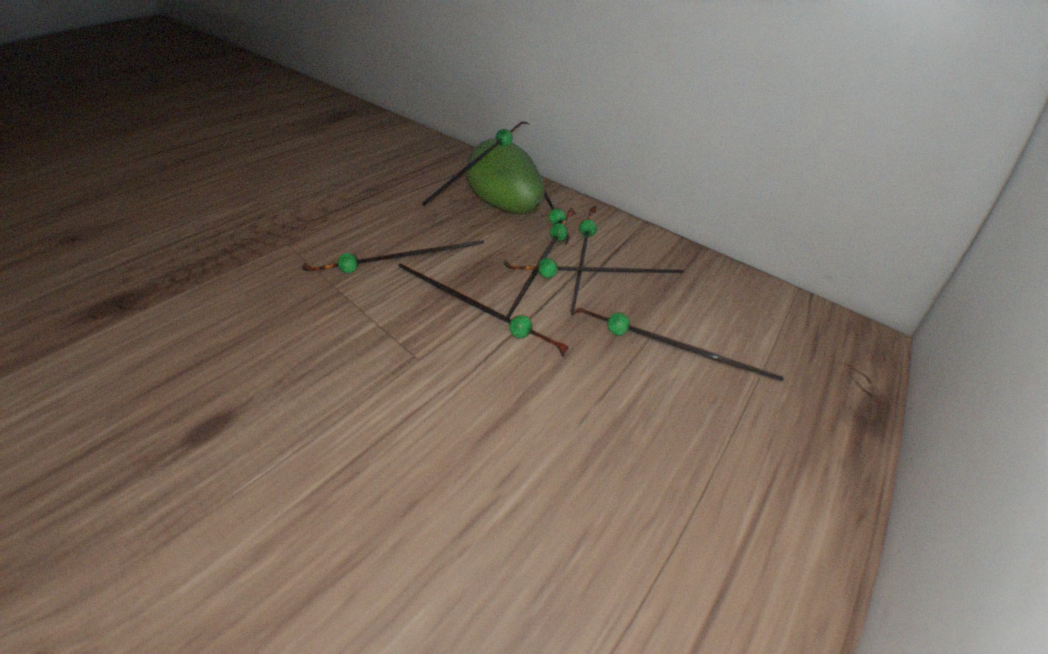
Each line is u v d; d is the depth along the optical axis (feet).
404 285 1.265
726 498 0.804
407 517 0.754
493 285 1.288
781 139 1.223
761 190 1.309
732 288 1.327
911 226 1.083
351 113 2.332
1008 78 0.852
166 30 3.931
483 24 1.759
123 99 2.388
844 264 1.225
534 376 1.032
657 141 1.471
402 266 1.256
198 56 3.178
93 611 0.538
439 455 0.857
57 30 3.942
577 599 0.659
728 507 0.790
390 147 2.011
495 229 1.522
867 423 0.941
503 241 1.468
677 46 1.317
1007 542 0.390
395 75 2.237
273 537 0.701
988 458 0.535
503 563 0.701
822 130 1.148
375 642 0.589
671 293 1.297
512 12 1.650
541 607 0.647
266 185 1.677
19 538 0.593
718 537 0.744
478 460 0.854
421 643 0.594
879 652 0.500
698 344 1.136
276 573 0.654
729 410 0.972
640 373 1.052
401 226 1.505
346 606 0.627
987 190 0.947
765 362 1.092
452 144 2.072
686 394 1.006
